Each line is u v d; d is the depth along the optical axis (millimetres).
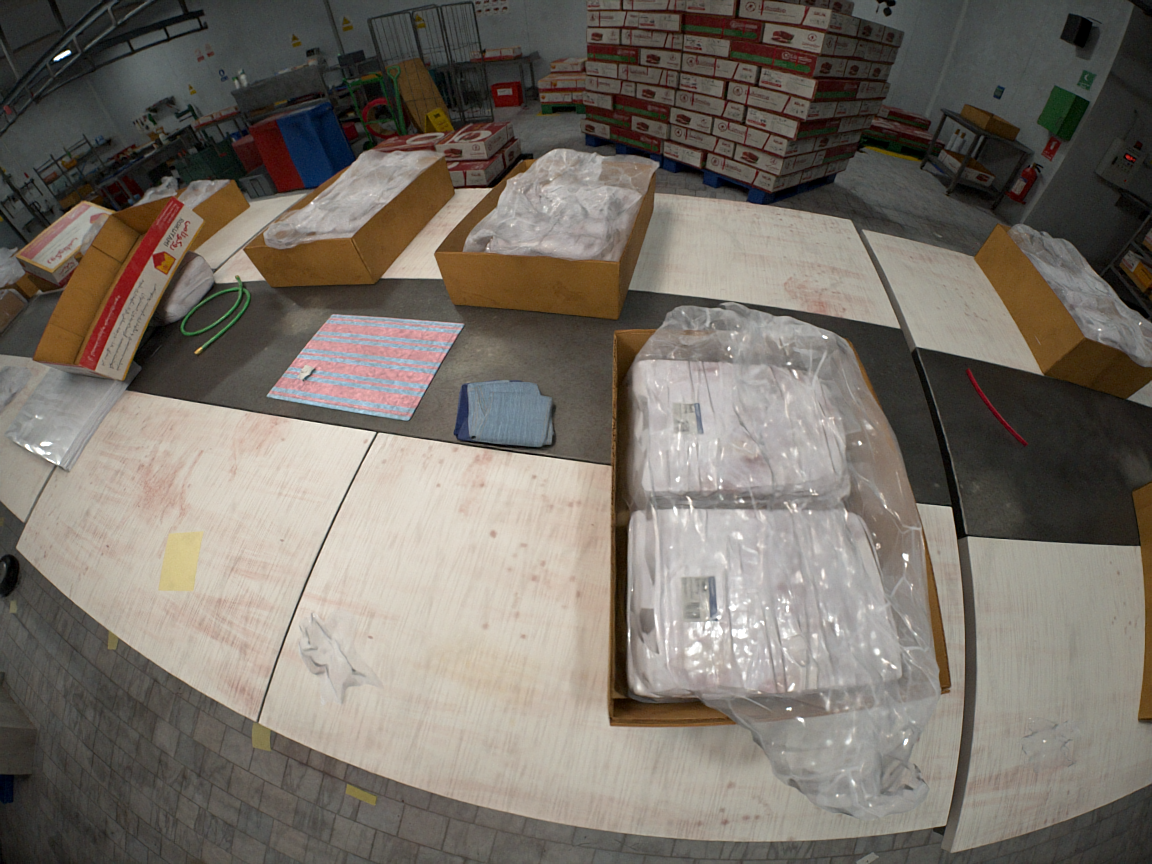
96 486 698
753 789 409
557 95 4144
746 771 425
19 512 652
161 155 3657
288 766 993
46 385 872
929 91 3656
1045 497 604
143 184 4147
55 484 702
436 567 607
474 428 697
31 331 1202
